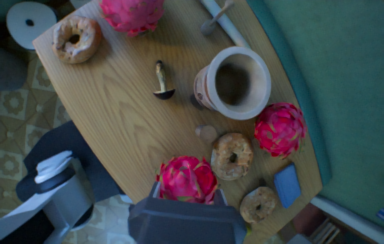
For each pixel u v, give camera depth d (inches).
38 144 31.56
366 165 12.19
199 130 11.85
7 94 33.66
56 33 9.09
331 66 11.24
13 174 36.01
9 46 32.50
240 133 13.87
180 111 12.64
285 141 10.97
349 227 51.33
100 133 11.60
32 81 35.02
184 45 12.12
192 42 12.21
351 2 7.76
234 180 14.28
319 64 12.25
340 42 9.42
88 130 11.39
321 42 10.83
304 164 15.96
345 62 9.90
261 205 14.85
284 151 11.85
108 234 44.02
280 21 13.13
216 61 8.89
